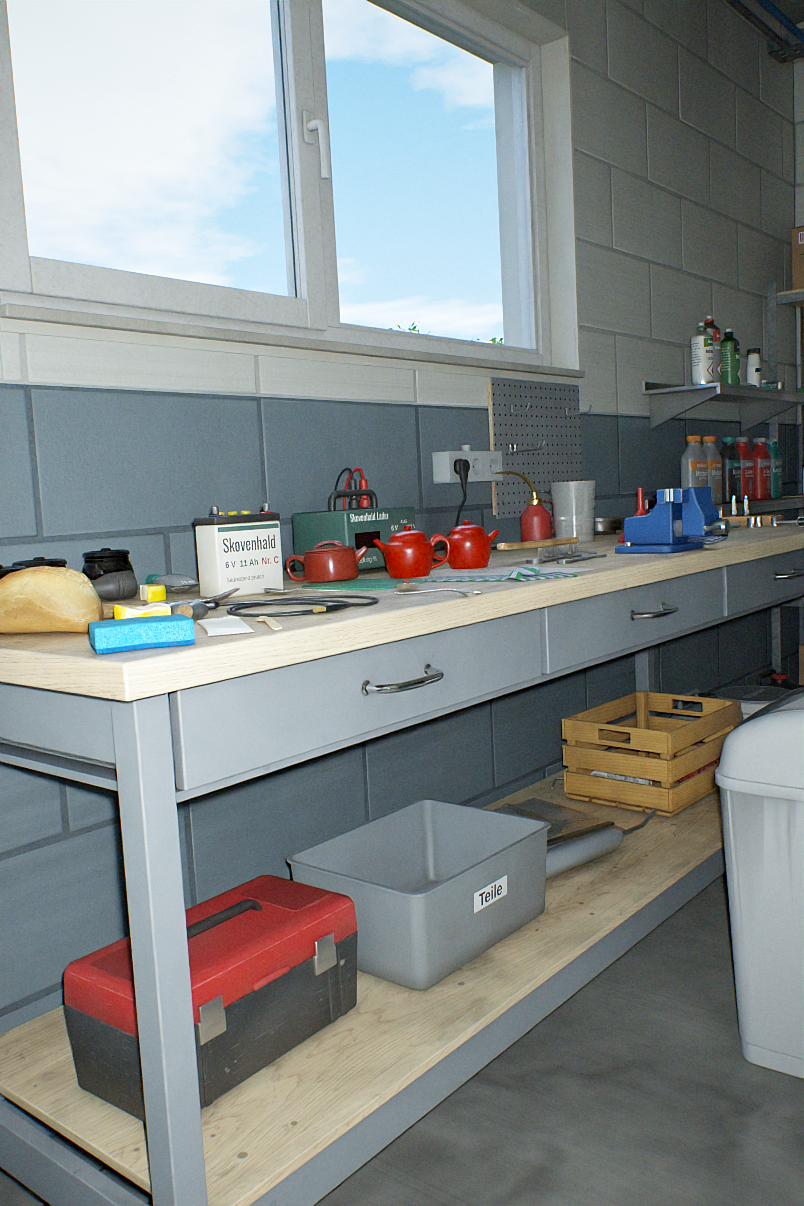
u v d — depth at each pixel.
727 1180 1.503
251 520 1.552
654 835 2.275
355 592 1.514
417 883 2.047
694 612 2.068
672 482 3.449
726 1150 1.570
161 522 1.827
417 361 2.368
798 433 4.383
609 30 3.027
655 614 1.842
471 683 1.474
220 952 1.396
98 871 1.747
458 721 2.540
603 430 3.068
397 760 2.360
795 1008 1.724
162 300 1.890
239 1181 1.191
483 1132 1.645
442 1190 1.514
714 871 2.217
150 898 1.051
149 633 1.030
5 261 1.651
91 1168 1.254
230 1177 1.199
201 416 1.890
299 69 2.143
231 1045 1.369
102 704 1.083
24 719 1.192
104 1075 1.353
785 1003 1.733
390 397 2.304
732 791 1.725
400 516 1.921
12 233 1.659
